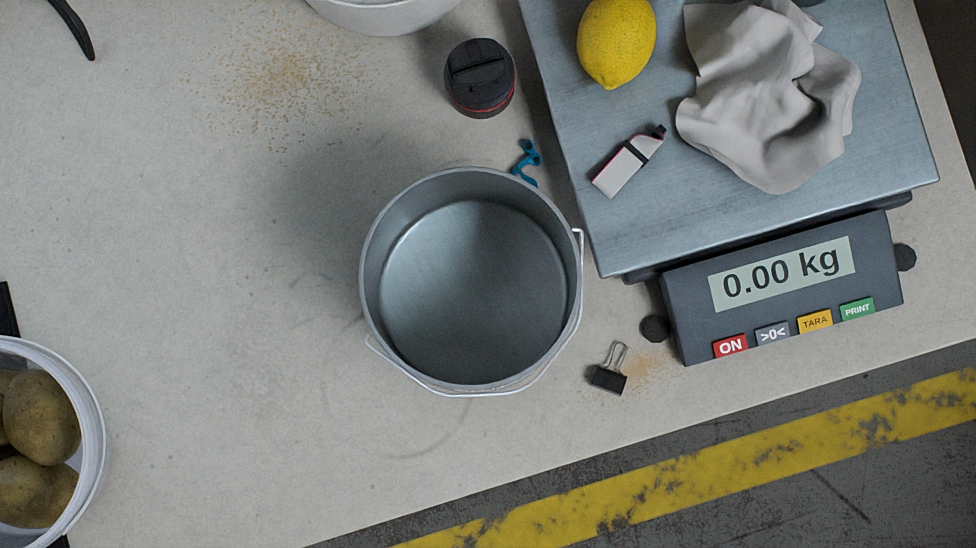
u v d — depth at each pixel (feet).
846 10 6.363
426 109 6.557
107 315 6.495
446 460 6.457
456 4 6.552
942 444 9.412
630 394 6.478
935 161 6.547
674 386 6.480
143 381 6.476
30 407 5.944
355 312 6.498
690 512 9.380
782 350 6.492
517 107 6.558
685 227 6.301
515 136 6.550
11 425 5.962
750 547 9.367
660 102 6.335
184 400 6.471
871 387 9.434
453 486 6.450
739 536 9.371
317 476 6.451
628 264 6.290
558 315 6.435
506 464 6.457
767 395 6.479
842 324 6.500
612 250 6.294
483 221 6.464
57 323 6.492
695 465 9.398
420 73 6.567
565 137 6.325
